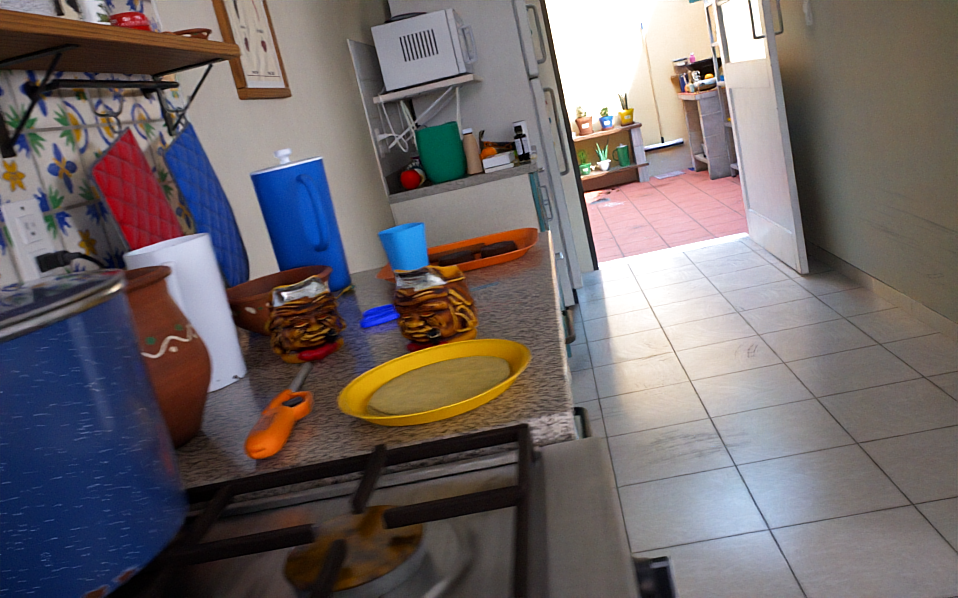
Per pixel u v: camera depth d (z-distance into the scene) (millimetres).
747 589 1810
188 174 1284
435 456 641
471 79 3227
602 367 3384
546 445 652
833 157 3679
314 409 816
